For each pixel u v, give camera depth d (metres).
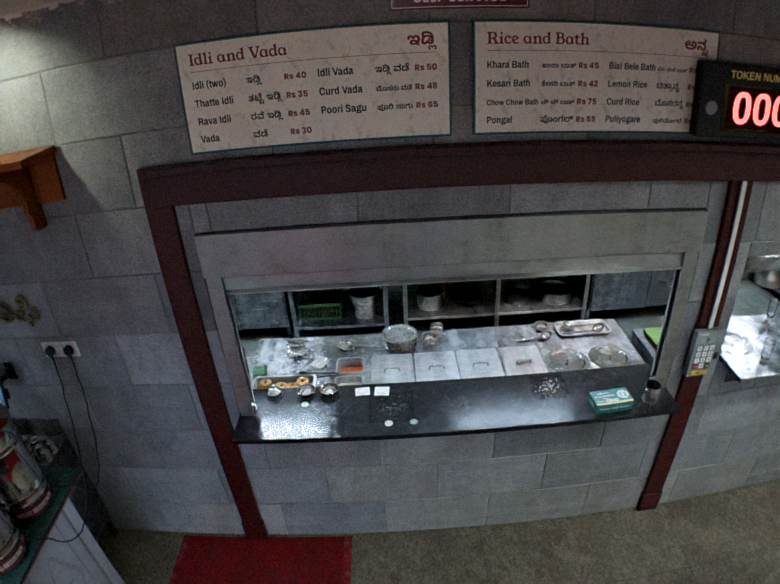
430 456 2.683
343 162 1.887
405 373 2.969
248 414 2.481
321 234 2.043
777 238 2.119
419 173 1.914
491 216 2.047
